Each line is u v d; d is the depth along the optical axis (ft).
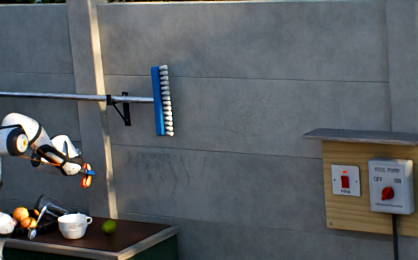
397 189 14.162
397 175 14.121
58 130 17.546
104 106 16.907
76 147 17.433
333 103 14.847
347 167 14.666
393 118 14.265
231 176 15.977
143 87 16.483
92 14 16.594
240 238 16.114
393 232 14.427
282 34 15.045
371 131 14.417
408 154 14.192
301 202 15.440
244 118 15.648
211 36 15.660
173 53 16.068
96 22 16.674
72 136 17.417
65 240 16.131
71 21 16.763
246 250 16.102
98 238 16.092
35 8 17.277
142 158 16.776
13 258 16.479
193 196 16.414
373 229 14.686
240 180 15.908
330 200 14.942
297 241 15.604
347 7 14.449
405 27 13.920
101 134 16.913
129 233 16.201
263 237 15.896
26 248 16.200
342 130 14.608
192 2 15.726
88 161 17.161
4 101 18.035
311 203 15.357
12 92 17.515
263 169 15.661
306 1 14.751
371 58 14.417
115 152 17.032
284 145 15.390
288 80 15.147
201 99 15.972
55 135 17.602
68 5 16.729
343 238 15.197
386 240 14.860
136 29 16.332
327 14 14.623
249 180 15.826
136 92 16.572
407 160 14.129
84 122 17.040
